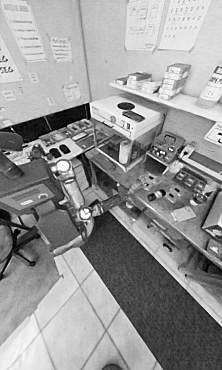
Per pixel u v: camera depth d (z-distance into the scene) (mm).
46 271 1241
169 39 683
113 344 966
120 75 1034
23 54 888
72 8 924
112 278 1224
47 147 1253
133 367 902
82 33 1060
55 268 1260
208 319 1068
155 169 1102
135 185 781
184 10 587
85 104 1501
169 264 1319
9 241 1029
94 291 1159
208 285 966
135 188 775
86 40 1077
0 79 879
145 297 1143
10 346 941
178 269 1285
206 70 651
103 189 1679
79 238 841
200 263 1200
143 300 1130
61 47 1016
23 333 984
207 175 989
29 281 1187
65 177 611
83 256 1337
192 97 742
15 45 837
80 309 1081
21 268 1249
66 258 1319
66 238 803
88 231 1277
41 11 828
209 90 575
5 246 997
